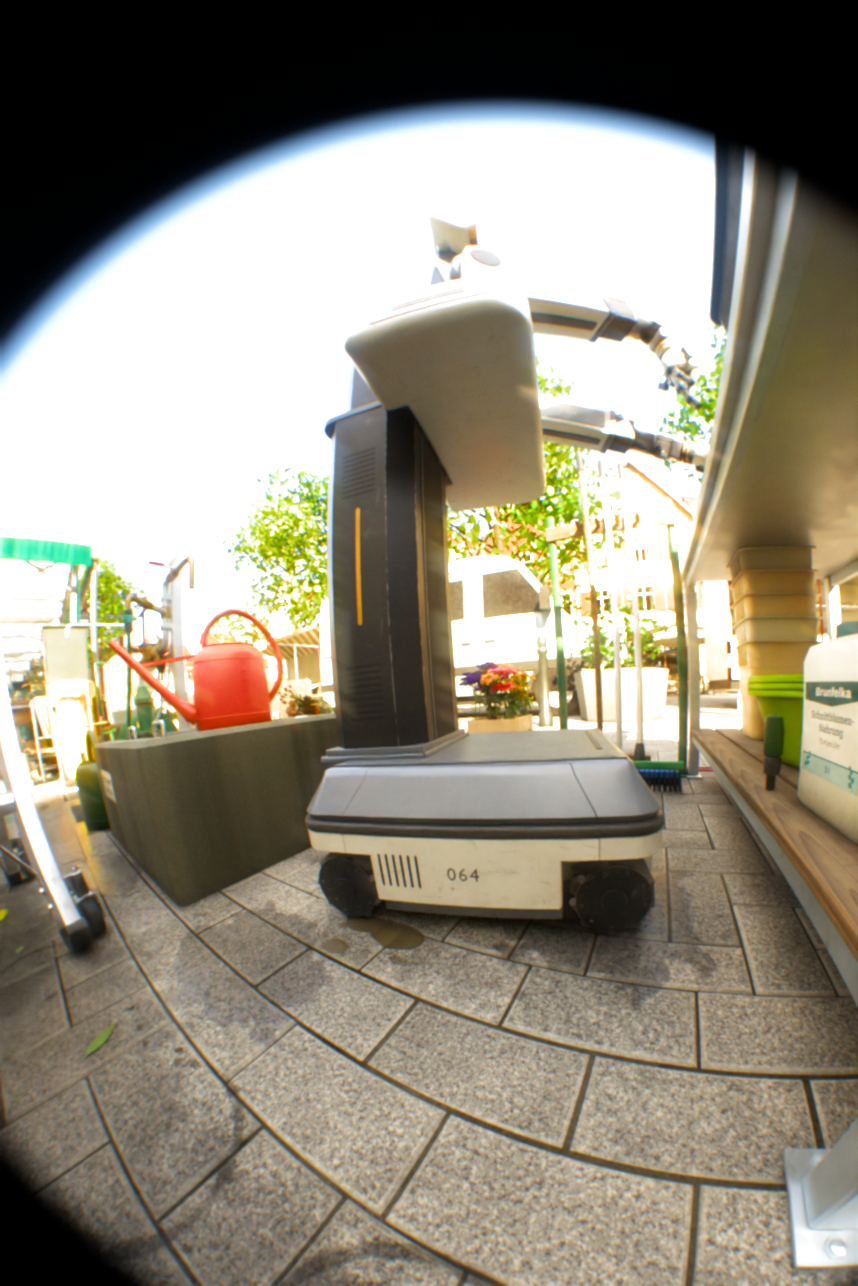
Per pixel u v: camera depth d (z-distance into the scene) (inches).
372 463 19.23
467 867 18.42
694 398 20.28
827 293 4.97
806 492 19.41
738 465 16.37
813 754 14.49
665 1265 3.72
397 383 15.76
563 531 51.58
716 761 29.55
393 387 16.04
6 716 11.70
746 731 39.43
